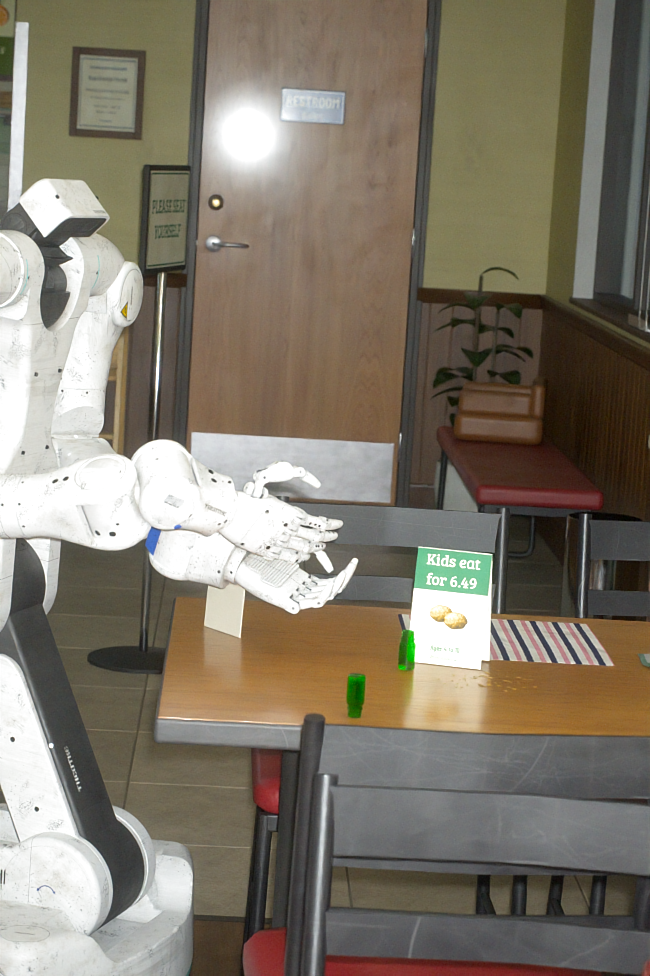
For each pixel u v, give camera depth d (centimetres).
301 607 316.3
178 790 529.9
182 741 283.2
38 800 329.6
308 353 951.6
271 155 940.3
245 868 476.3
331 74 936.8
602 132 864.6
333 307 949.4
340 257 946.8
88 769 336.0
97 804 335.2
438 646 320.9
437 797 222.5
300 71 936.2
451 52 937.8
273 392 953.2
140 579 777.2
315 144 940.3
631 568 636.8
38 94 934.5
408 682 309.5
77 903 325.5
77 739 335.8
